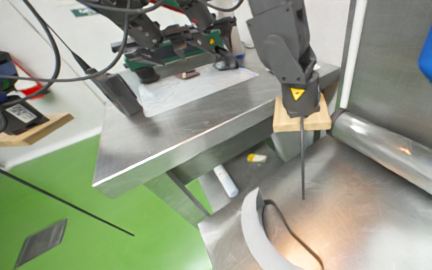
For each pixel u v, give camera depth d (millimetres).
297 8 194
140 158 263
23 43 1426
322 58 523
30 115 335
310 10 477
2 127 306
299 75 211
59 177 1494
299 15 220
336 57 482
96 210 1201
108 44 1723
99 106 1906
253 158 1118
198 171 450
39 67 1533
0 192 1433
